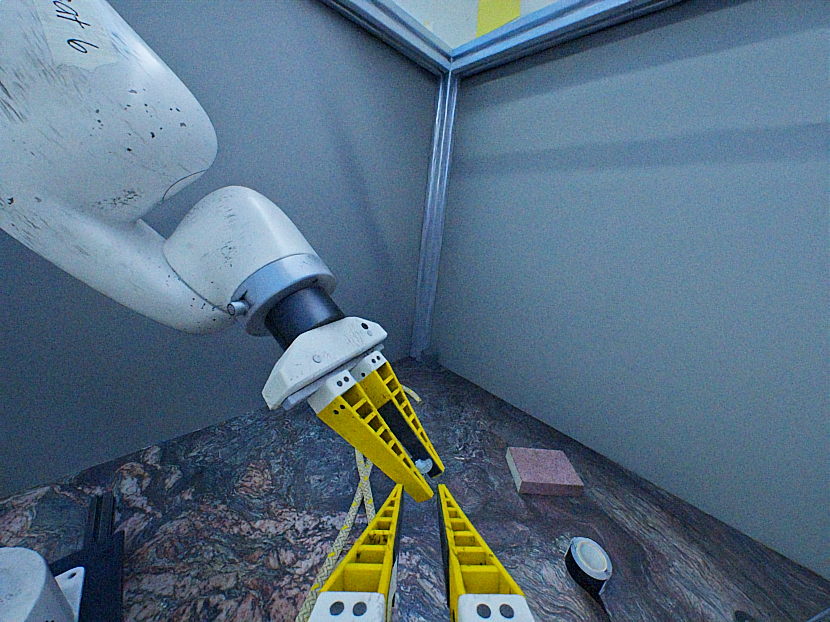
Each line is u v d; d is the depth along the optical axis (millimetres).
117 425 401
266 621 263
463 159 634
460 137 630
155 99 141
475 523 373
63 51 117
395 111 562
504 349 633
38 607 190
